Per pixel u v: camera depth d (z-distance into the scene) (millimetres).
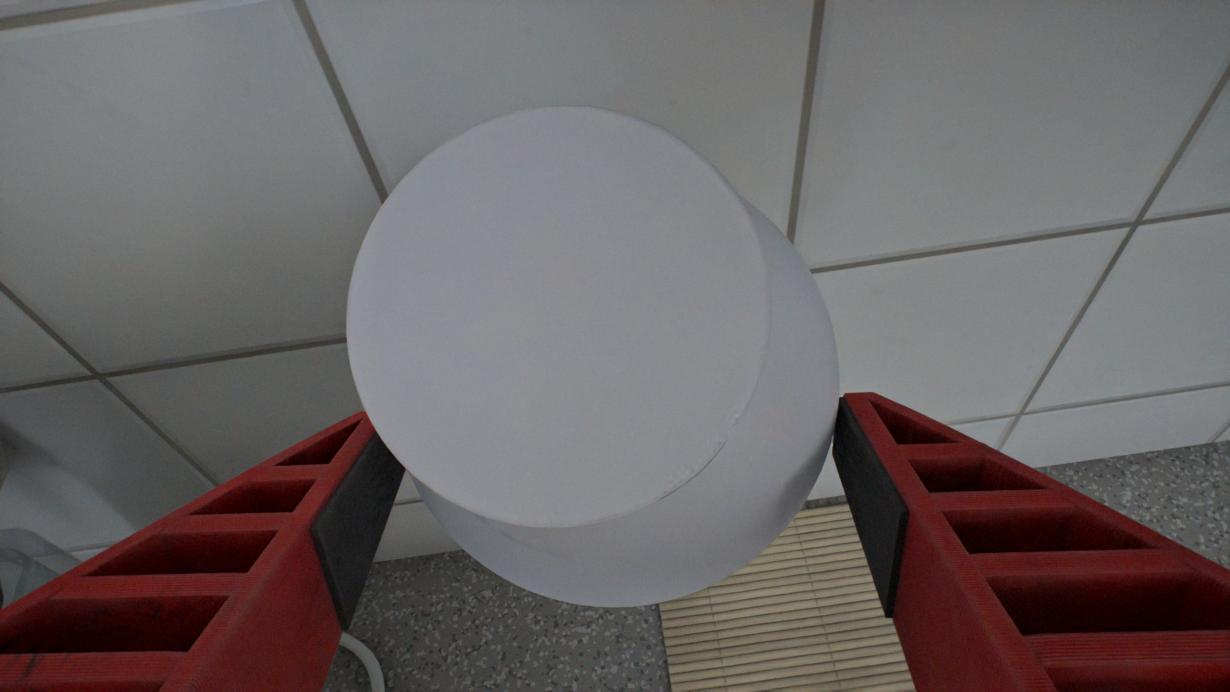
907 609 90
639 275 71
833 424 111
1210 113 261
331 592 97
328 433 114
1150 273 327
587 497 68
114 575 88
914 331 342
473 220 74
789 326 101
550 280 72
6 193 235
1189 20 232
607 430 69
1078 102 251
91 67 207
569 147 74
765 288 70
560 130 74
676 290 71
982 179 274
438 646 438
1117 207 293
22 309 274
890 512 92
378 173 244
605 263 72
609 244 72
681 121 241
